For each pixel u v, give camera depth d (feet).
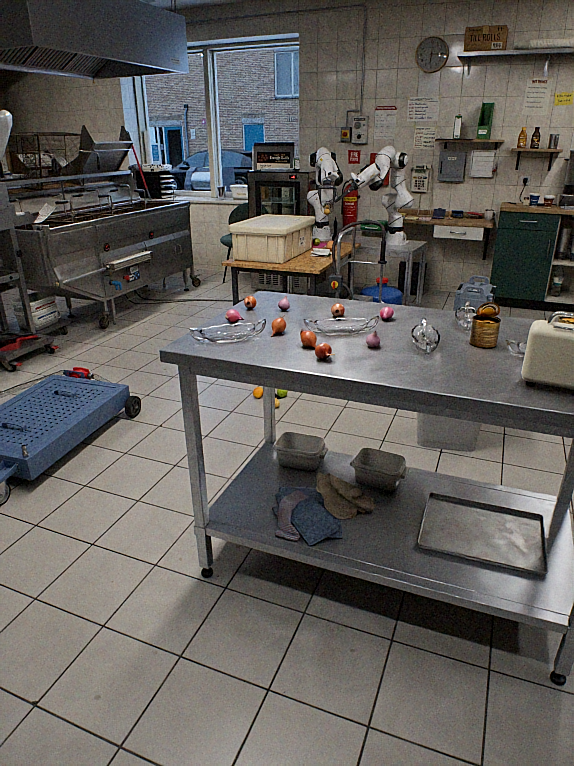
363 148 17.191
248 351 4.928
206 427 9.545
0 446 7.863
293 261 11.324
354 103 16.745
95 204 16.073
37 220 13.105
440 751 4.411
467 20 14.735
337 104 16.946
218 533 5.866
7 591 6.039
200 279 19.657
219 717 4.702
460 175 16.183
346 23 15.909
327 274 19.395
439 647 5.353
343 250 12.423
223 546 6.742
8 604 5.865
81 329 14.551
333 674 5.091
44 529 7.034
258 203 16.592
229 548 6.708
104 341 13.664
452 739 4.497
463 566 5.332
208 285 18.836
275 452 7.323
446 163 16.196
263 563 6.467
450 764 4.307
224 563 6.468
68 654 5.287
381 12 15.446
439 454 8.686
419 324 5.619
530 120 15.143
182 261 17.534
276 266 10.887
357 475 6.572
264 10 16.612
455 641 5.416
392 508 6.194
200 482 5.660
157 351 12.987
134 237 15.147
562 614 4.765
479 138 15.081
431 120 16.108
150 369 11.971
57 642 5.417
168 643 5.418
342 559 5.444
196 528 5.946
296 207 16.186
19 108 21.513
